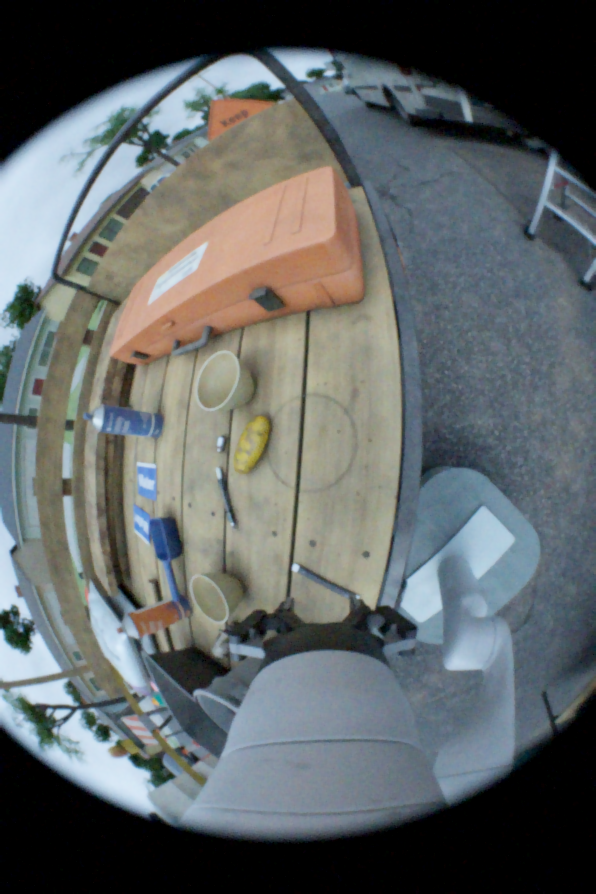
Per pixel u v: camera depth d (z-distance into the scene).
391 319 0.271
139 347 0.491
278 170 0.267
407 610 0.462
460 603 0.241
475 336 0.640
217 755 0.238
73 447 0.694
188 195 0.319
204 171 0.247
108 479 0.641
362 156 0.844
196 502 0.447
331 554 0.294
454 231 0.613
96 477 0.584
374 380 0.282
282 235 0.213
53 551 0.561
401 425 0.264
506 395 0.580
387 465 0.268
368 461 0.281
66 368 0.628
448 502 0.461
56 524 0.599
